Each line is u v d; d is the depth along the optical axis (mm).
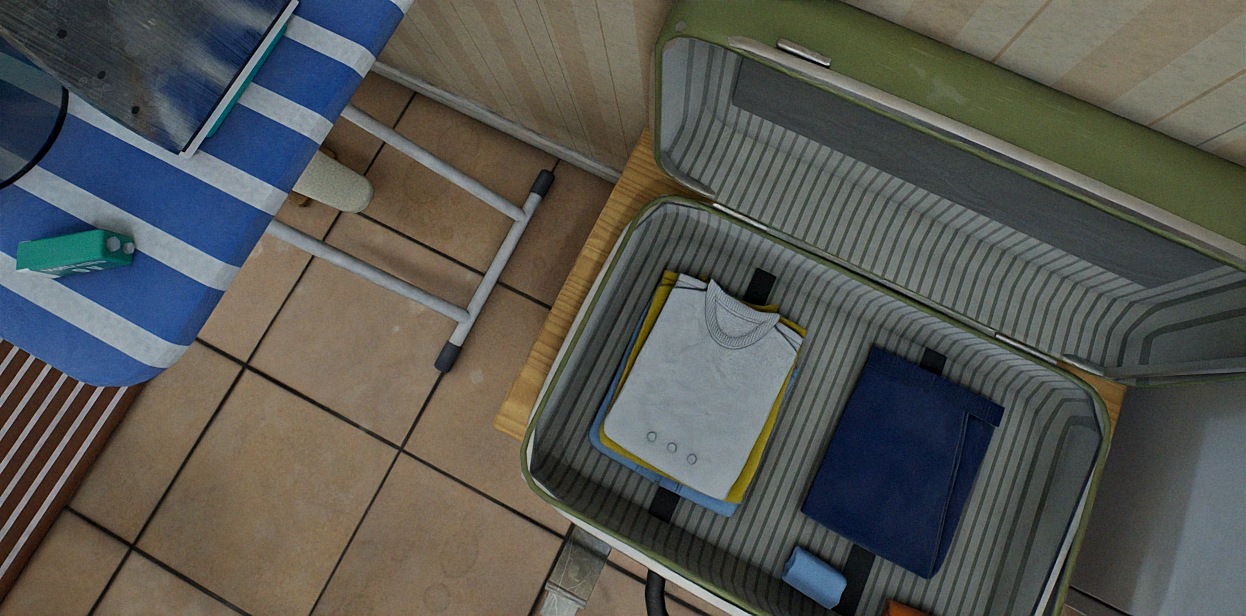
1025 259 745
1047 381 791
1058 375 738
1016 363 783
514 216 1314
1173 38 418
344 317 1301
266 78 478
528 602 1168
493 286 1300
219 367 1278
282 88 476
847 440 787
